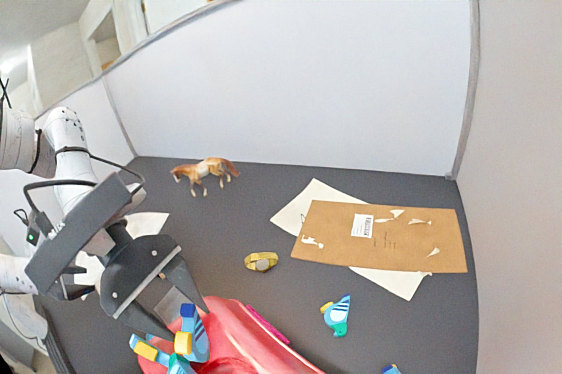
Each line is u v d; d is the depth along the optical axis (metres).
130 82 0.853
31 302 0.481
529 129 0.225
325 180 0.738
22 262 0.120
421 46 0.455
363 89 0.587
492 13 0.259
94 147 0.929
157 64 0.739
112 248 0.168
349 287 0.429
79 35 1.272
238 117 0.788
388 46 0.488
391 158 0.691
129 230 0.614
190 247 0.574
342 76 0.583
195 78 0.733
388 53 0.500
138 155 1.236
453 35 0.401
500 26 0.247
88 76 1.620
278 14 0.516
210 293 0.450
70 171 0.157
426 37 0.435
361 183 0.698
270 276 0.479
